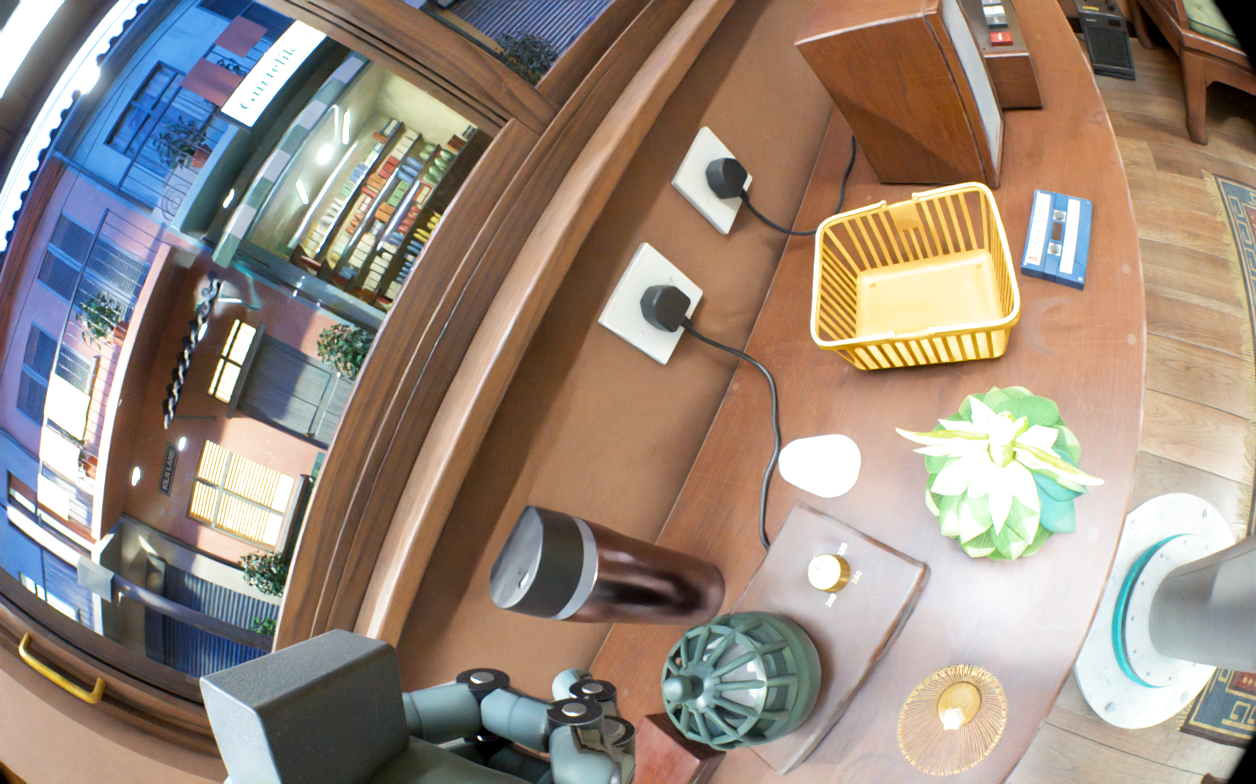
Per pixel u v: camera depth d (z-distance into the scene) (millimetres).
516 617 400
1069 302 227
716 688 217
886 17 218
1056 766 342
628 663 422
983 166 290
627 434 432
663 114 380
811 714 244
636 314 399
